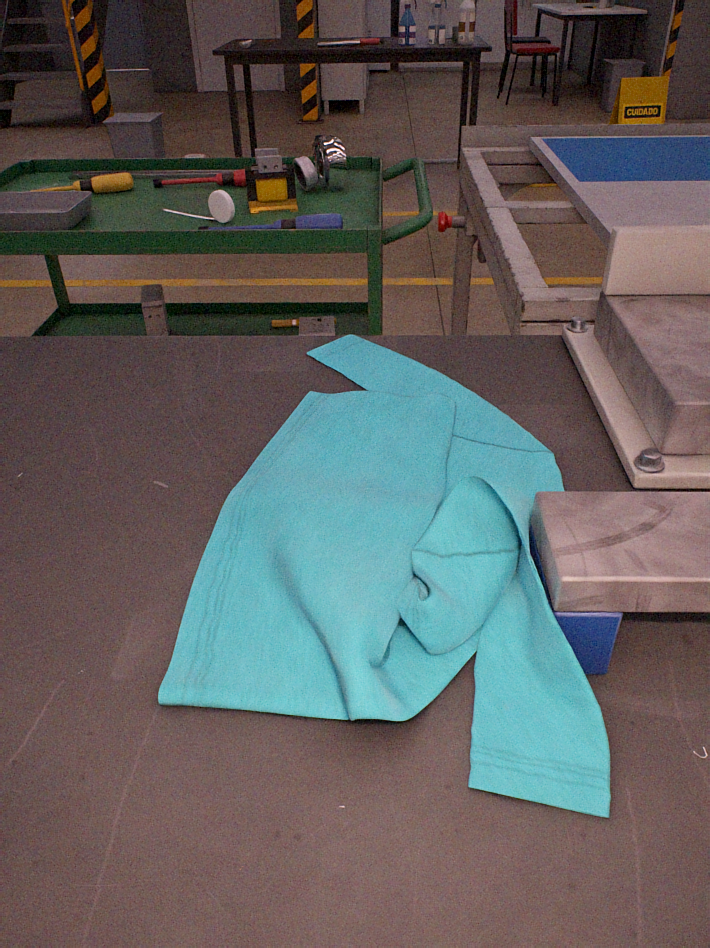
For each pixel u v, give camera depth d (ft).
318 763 0.954
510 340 2.006
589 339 1.913
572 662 0.975
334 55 12.855
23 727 1.005
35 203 4.082
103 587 1.230
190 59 25.070
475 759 0.949
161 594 1.214
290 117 21.179
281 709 1.011
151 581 1.240
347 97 21.152
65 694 1.050
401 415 1.626
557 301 2.918
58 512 1.401
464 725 0.998
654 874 0.832
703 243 1.748
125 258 11.149
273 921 0.797
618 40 23.272
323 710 1.011
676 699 1.028
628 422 1.569
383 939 0.781
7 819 0.897
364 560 1.181
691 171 4.304
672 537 1.016
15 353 1.981
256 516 1.318
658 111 13.313
